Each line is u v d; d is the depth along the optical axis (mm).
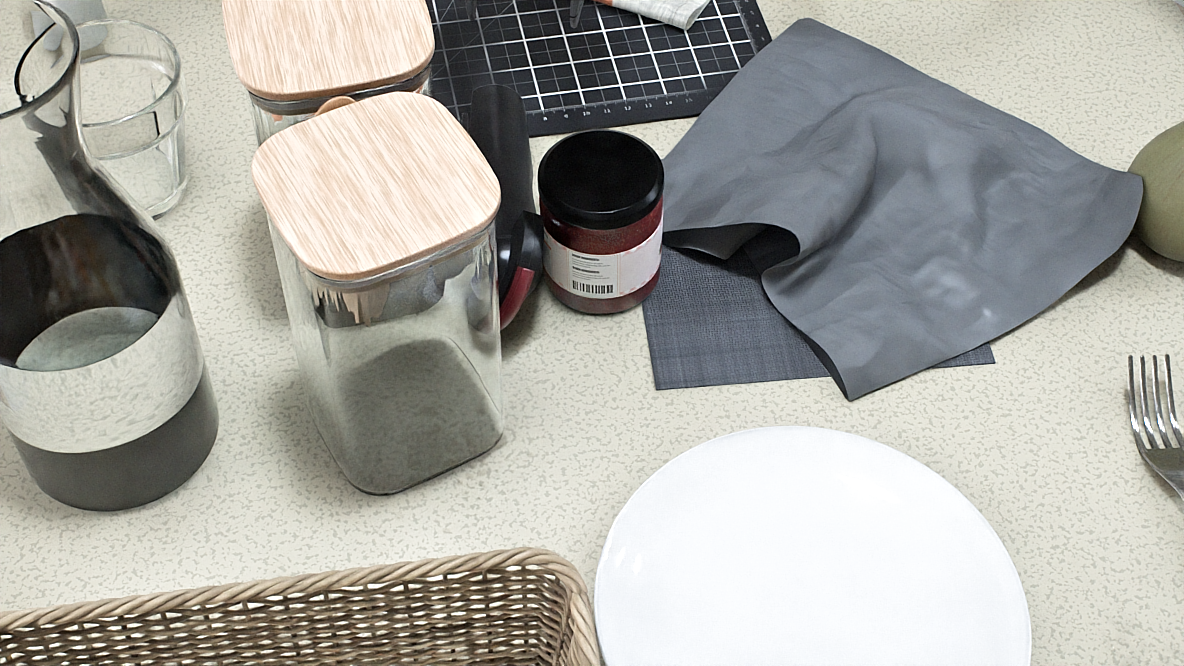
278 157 661
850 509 753
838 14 994
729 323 832
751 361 817
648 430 789
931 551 738
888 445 787
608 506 760
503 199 817
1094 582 740
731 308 839
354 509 756
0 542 740
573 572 631
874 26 988
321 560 738
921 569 734
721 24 981
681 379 808
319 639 656
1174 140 830
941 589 726
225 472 768
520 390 803
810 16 992
